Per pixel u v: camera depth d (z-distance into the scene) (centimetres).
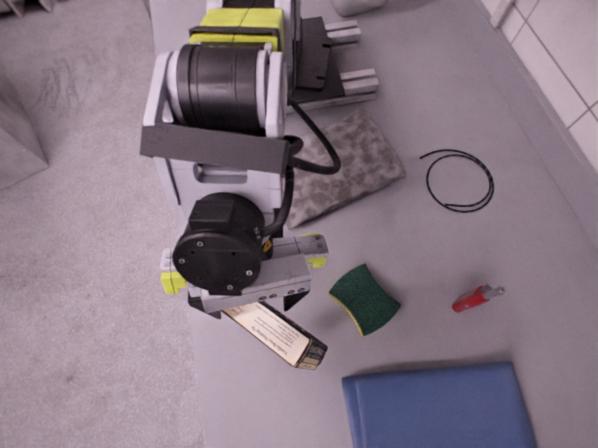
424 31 73.6
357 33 68.1
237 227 21.8
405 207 58.0
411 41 72.5
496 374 45.1
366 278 50.7
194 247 21.2
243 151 20.1
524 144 62.4
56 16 208.9
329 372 48.5
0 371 133.3
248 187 23.6
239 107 21.9
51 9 211.3
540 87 60.4
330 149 34.4
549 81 58.4
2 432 125.4
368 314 48.8
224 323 51.3
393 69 69.7
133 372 132.4
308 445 45.2
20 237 154.4
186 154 20.4
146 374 132.0
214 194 23.8
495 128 63.8
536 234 55.8
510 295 52.2
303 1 77.8
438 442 43.3
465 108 65.7
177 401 128.3
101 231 154.8
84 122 178.1
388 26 74.3
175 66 21.6
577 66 53.1
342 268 54.2
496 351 49.2
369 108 66.0
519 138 62.9
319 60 63.5
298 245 35.2
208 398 47.5
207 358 49.5
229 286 23.6
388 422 44.1
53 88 187.2
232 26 26.9
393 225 56.8
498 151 61.9
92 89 186.5
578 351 49.0
